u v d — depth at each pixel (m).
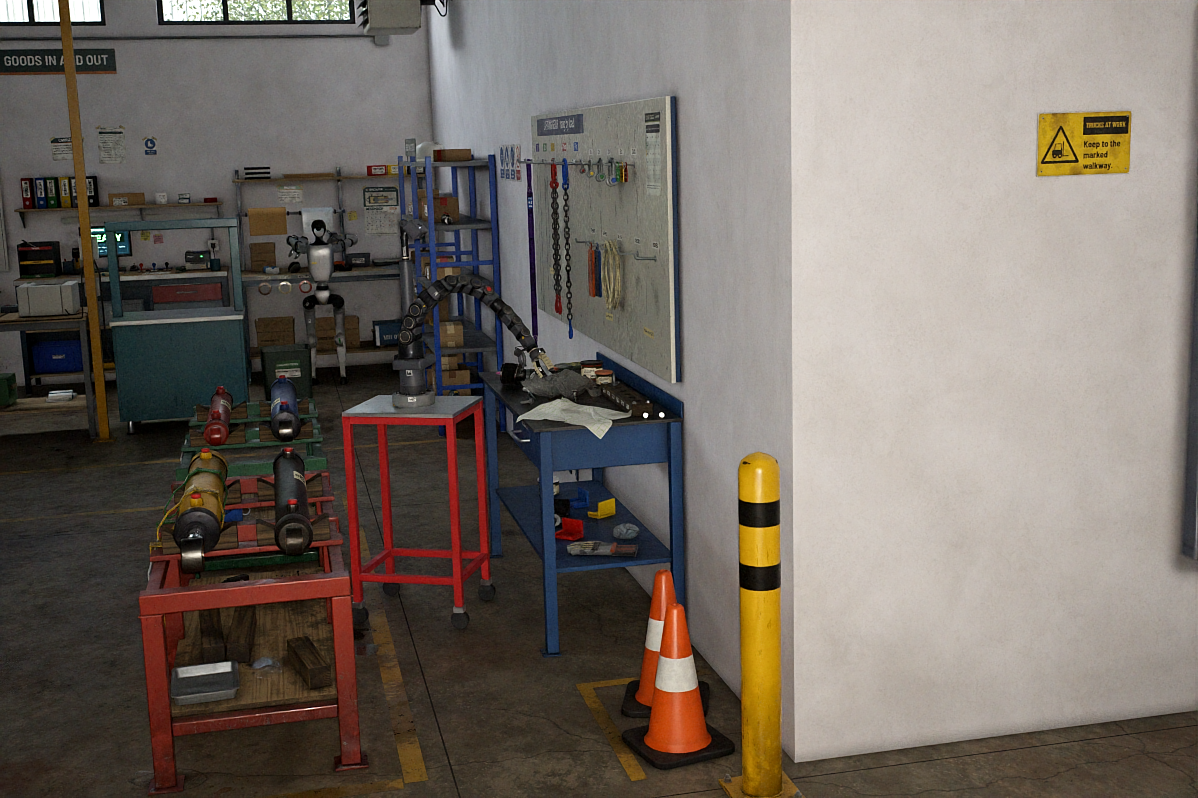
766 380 4.210
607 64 5.869
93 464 8.599
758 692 3.899
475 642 5.299
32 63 11.293
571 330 6.473
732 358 4.512
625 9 5.523
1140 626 4.398
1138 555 4.354
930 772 4.110
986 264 4.075
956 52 3.947
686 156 4.855
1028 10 3.975
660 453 5.157
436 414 5.305
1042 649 4.331
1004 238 4.074
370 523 7.040
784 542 4.153
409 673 5.006
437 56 11.442
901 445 4.108
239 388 9.554
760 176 4.140
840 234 3.957
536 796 4.030
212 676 4.435
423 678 4.953
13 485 8.106
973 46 3.955
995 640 4.287
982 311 4.097
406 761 4.285
